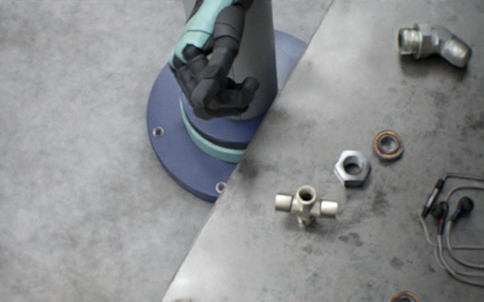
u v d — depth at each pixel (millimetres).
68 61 1933
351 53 750
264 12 1340
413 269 644
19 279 1675
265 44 1428
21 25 2006
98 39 1955
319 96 731
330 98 729
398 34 731
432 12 764
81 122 1846
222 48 618
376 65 741
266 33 1403
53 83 1907
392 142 701
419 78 729
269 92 1596
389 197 677
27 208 1755
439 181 672
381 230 664
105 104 1862
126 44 1938
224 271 661
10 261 1697
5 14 2031
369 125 712
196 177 1697
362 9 773
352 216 673
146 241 1689
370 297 637
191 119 1658
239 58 1417
